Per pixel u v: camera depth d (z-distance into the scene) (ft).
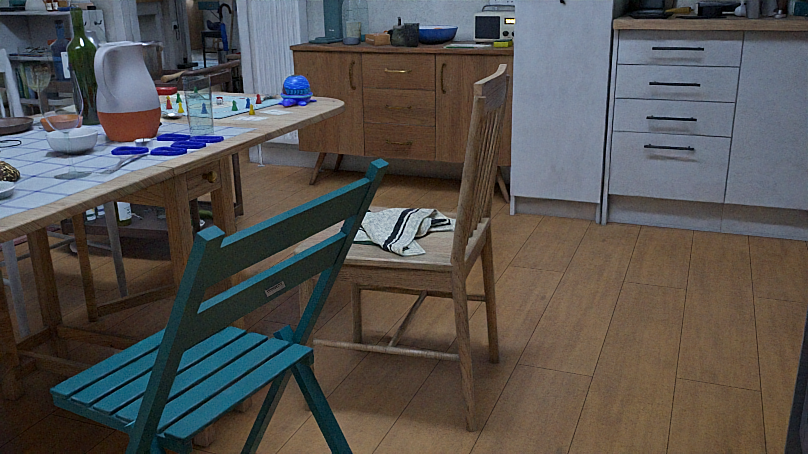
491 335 7.395
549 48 10.927
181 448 3.810
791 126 10.079
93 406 4.096
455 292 6.005
